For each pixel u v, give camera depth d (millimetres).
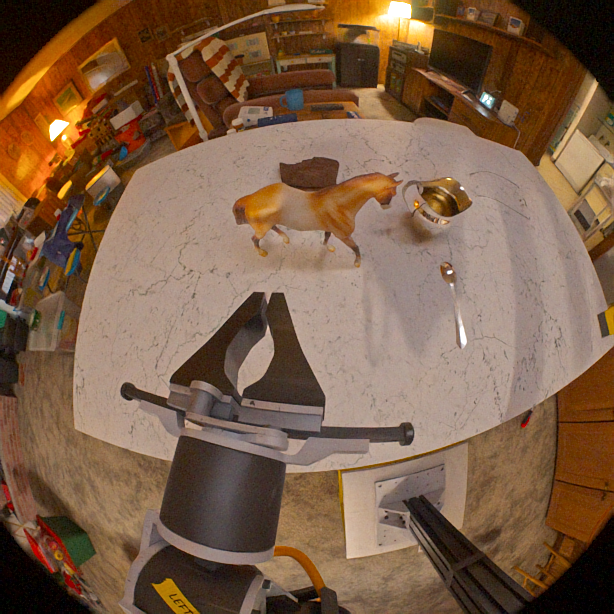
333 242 353
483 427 236
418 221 309
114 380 305
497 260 320
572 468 393
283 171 402
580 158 981
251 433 84
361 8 981
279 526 758
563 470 461
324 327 309
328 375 288
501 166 420
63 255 1089
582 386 515
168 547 51
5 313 955
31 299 1265
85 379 309
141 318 340
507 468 699
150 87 1574
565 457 490
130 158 1799
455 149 441
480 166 415
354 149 440
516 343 269
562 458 509
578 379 556
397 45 1266
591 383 450
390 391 273
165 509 56
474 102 961
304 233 363
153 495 812
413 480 426
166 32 940
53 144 1563
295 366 118
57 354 1168
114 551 566
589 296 264
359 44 1472
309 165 401
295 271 341
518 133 841
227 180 434
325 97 824
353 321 309
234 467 71
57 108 1002
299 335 309
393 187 208
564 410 620
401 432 95
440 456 446
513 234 337
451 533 219
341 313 314
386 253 339
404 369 281
